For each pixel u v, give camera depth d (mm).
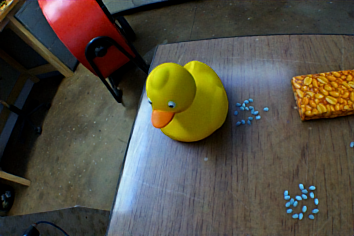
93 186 1082
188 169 186
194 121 172
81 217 557
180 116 173
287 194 146
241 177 167
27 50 1448
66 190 1133
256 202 153
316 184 142
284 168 157
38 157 1356
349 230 116
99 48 864
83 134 1288
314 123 164
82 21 805
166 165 195
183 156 194
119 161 1100
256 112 186
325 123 160
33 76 1802
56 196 1138
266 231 140
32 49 1428
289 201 144
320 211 132
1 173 1067
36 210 1143
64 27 794
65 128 1381
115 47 949
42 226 409
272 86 194
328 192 135
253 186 160
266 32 1168
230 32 1263
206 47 248
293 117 173
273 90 192
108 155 1143
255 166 167
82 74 1608
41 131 1466
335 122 157
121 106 1279
